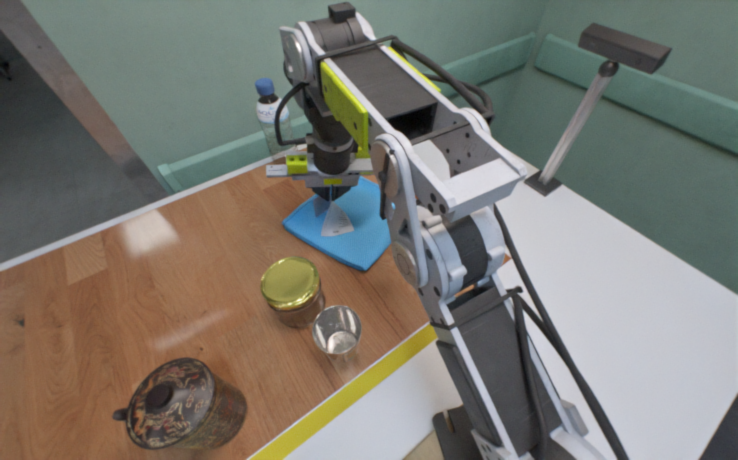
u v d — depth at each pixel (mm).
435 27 944
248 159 830
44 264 571
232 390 390
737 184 989
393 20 845
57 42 509
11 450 396
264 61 717
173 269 564
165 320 504
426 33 938
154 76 614
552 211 655
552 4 1173
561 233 618
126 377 450
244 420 414
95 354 470
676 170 1101
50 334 490
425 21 908
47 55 510
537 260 578
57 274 558
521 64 1308
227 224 630
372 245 572
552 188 681
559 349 240
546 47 1240
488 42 1129
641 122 1119
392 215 258
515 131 1562
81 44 526
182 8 573
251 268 565
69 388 441
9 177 1959
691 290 540
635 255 585
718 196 1041
